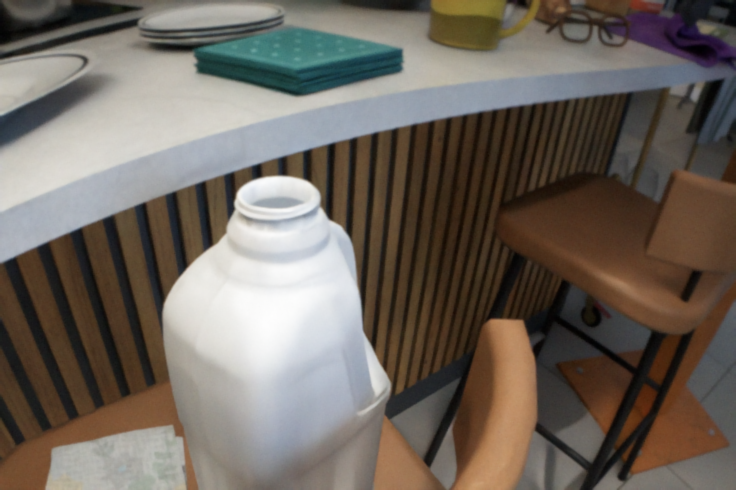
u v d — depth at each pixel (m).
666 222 0.566
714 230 0.553
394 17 0.587
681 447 1.340
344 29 0.526
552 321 1.189
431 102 0.398
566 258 0.724
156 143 0.314
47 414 0.752
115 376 0.801
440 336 1.274
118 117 0.351
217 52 0.386
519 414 0.292
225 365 0.265
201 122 0.334
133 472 0.495
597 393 1.448
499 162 0.967
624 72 0.507
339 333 0.272
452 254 1.081
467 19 0.454
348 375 0.298
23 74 0.403
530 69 0.451
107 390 0.794
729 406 1.451
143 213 0.649
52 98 0.399
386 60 0.392
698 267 0.600
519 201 0.802
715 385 1.503
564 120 0.981
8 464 0.508
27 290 0.614
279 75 0.362
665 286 0.684
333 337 0.270
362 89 0.376
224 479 0.350
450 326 1.287
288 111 0.343
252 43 0.403
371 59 0.381
